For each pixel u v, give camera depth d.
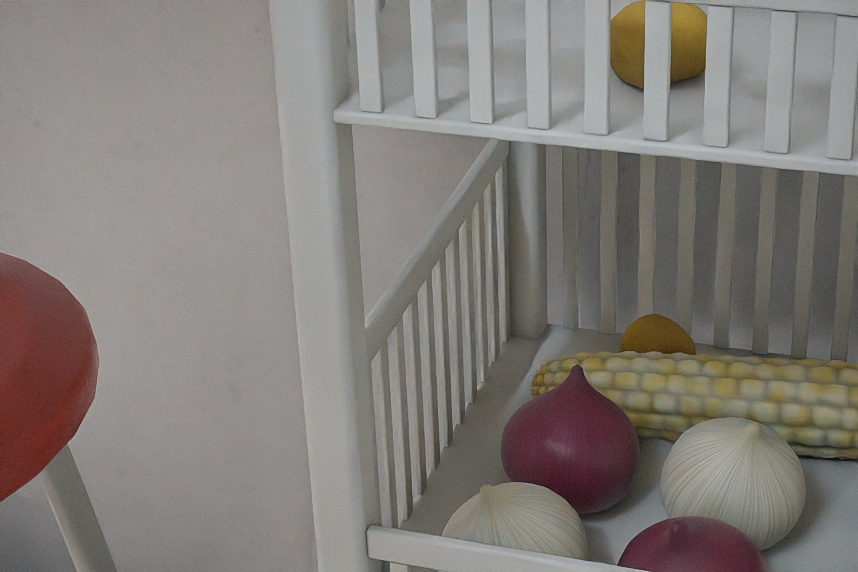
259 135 1.129
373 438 0.868
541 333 1.087
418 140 1.096
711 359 0.979
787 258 1.056
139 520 1.318
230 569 1.313
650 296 1.064
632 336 1.026
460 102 0.720
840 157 0.663
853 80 0.647
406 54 0.763
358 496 0.807
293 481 1.255
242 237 1.170
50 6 1.132
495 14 0.798
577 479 0.903
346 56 0.724
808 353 1.082
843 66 0.646
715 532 0.828
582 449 0.903
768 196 1.010
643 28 0.707
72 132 1.172
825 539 0.911
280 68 0.714
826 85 0.719
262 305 1.191
